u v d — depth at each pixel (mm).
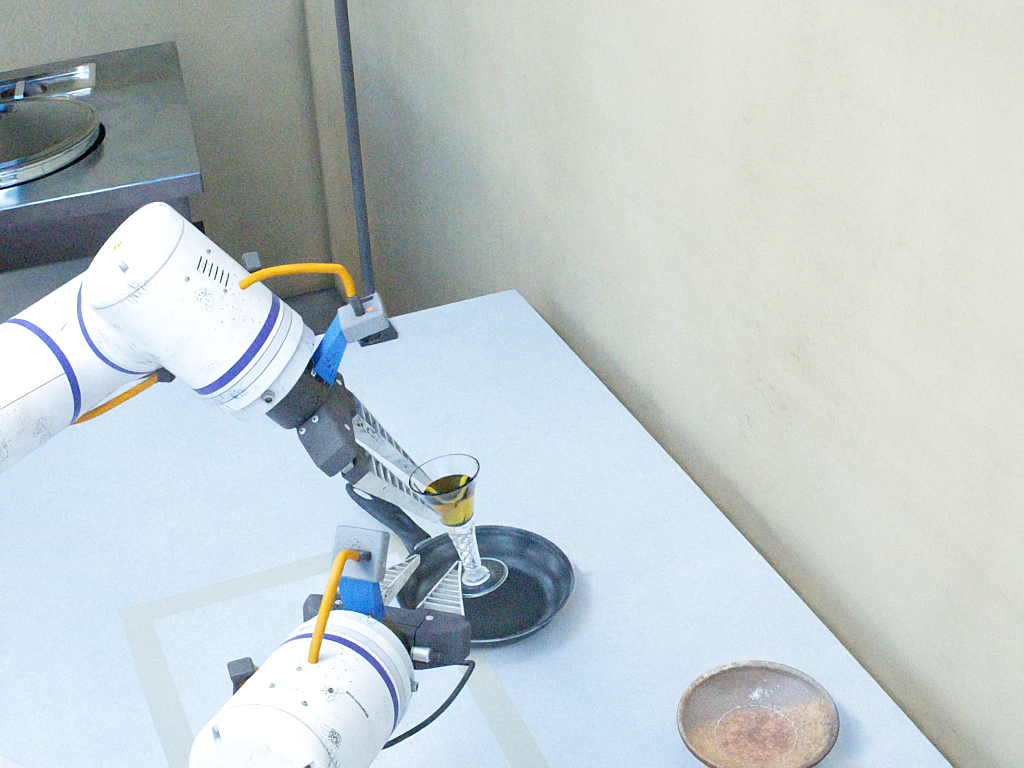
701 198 1650
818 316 1464
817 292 1453
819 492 1555
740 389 1680
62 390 1037
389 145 2915
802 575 1641
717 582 1589
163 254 988
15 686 1476
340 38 1846
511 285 2392
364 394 1969
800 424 1559
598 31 1798
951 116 1159
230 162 3497
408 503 1140
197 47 3306
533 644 1515
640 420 2001
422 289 2946
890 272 1314
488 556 1634
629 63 1737
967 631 1329
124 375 1079
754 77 1459
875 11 1220
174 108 2500
